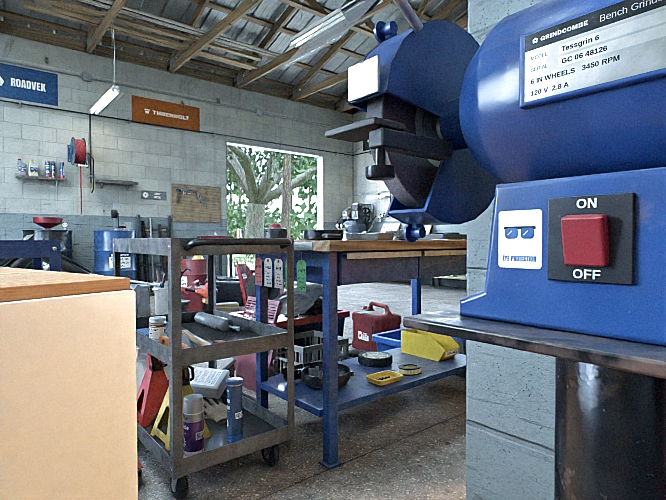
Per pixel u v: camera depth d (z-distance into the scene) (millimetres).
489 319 299
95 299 759
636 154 254
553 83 262
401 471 1651
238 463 1713
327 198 9494
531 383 531
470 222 591
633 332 232
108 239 6267
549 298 265
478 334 269
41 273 939
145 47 7091
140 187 7098
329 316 1666
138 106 7055
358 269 1749
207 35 6246
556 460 305
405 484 1563
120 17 5887
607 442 265
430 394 2468
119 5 5256
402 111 375
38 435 689
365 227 9429
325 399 1690
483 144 313
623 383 260
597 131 257
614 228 236
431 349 2433
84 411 746
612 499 264
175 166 7444
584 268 248
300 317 2735
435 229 8230
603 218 233
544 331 263
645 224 227
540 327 273
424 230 417
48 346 699
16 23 6198
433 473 1636
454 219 396
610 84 239
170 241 1358
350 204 9907
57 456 712
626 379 259
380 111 362
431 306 5689
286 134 8817
